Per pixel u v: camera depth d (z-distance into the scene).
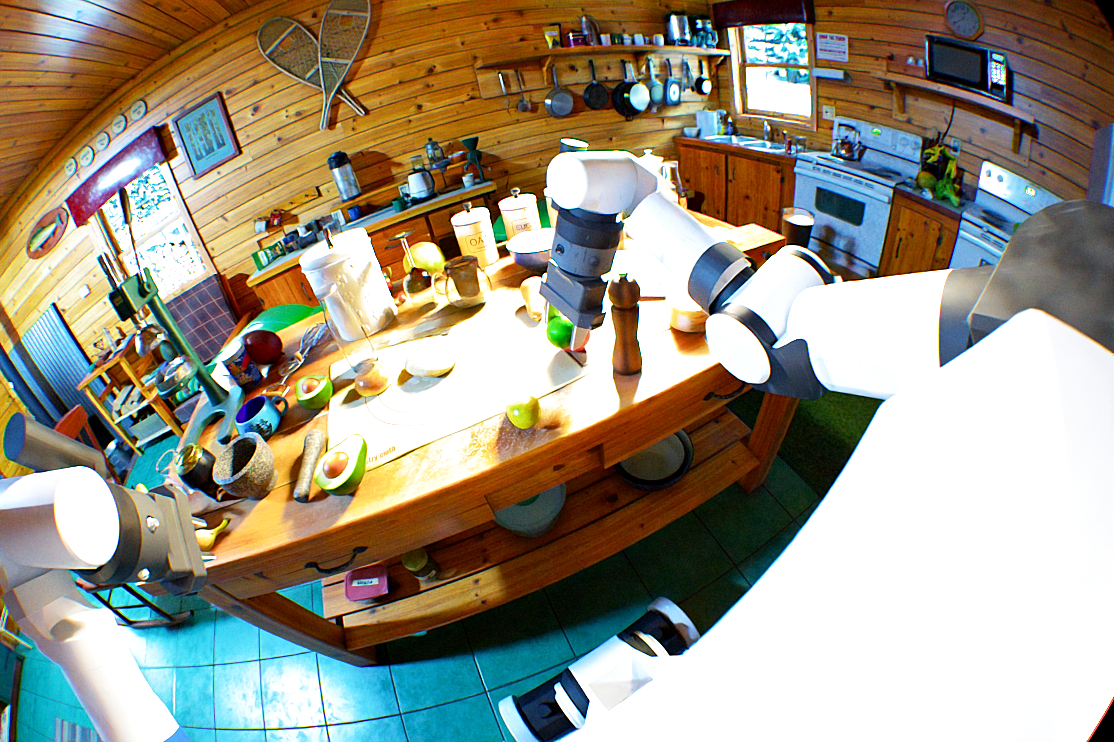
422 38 1.934
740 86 2.572
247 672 0.967
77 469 0.122
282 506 0.551
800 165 1.880
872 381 0.184
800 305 0.251
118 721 0.075
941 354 0.120
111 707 0.077
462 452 0.580
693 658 0.052
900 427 0.065
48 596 0.089
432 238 2.286
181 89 1.454
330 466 0.520
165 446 2.335
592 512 1.160
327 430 0.684
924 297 0.133
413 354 0.757
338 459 0.530
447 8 1.848
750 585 0.990
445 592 1.032
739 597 0.971
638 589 1.102
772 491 1.228
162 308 0.653
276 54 1.634
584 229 0.432
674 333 0.696
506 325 0.837
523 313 0.863
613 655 0.482
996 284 0.074
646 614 0.886
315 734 0.791
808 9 1.396
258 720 0.803
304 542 0.496
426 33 1.921
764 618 0.050
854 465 0.071
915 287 0.145
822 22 1.407
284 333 1.114
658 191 0.370
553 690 0.751
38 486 0.095
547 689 0.762
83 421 0.905
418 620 0.966
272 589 0.596
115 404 1.999
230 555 0.478
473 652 1.035
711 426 1.304
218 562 0.467
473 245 1.079
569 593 1.149
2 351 1.165
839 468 1.182
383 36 1.840
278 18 1.470
